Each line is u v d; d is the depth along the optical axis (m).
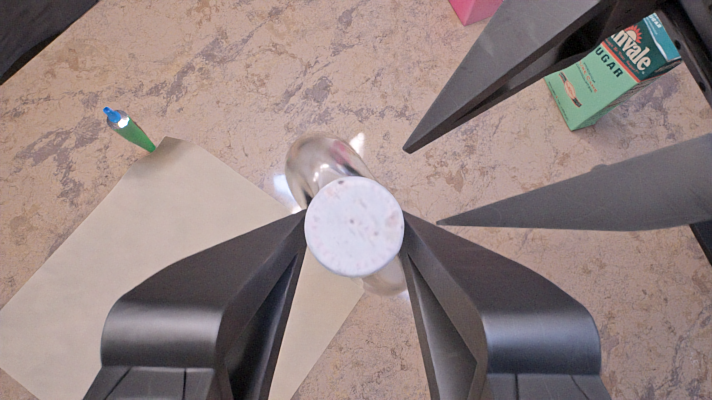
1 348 0.475
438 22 0.618
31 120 0.543
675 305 0.536
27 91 0.553
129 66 0.570
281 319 0.115
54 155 0.534
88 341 0.482
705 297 0.541
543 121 0.589
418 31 0.612
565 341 0.070
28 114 0.545
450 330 0.111
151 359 0.070
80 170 0.531
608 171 0.109
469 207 0.551
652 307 0.533
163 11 0.594
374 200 0.116
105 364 0.070
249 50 0.587
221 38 0.589
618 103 0.524
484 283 0.084
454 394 0.100
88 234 0.511
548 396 0.067
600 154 0.582
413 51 0.603
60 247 0.506
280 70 0.583
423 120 0.140
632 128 0.595
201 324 0.070
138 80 0.566
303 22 0.604
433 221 0.543
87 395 0.066
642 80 0.457
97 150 0.539
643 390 0.508
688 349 0.523
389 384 0.492
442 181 0.558
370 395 0.488
